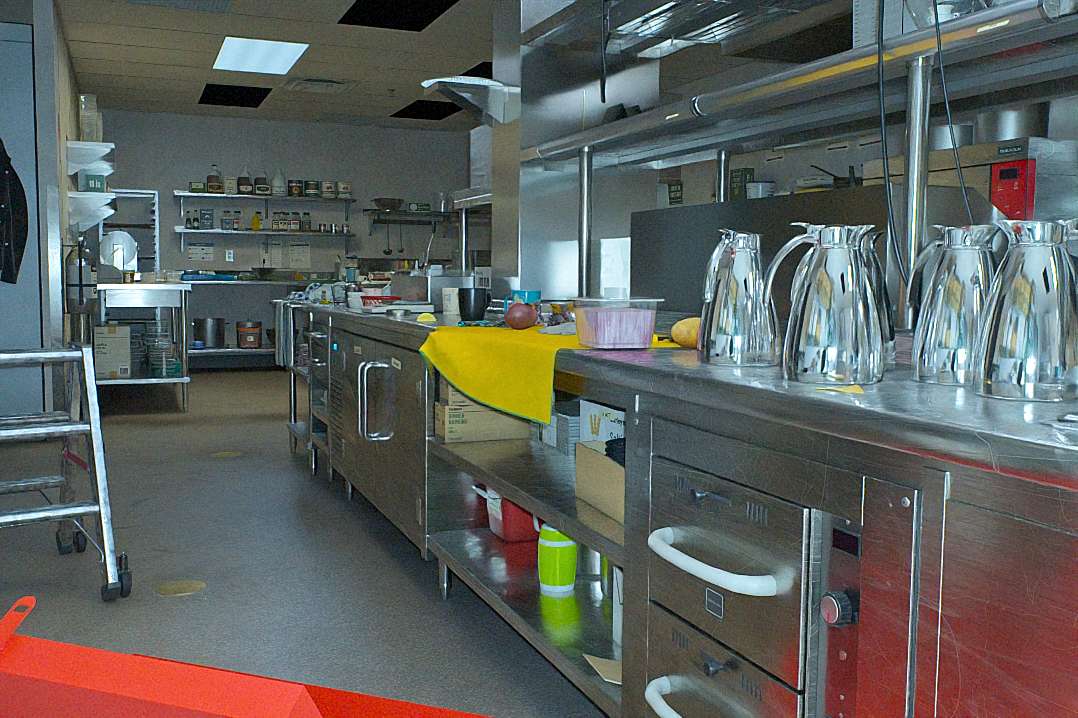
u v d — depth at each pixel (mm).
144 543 3747
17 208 5761
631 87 3744
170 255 10248
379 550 3685
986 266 1413
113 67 7864
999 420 1071
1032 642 988
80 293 6105
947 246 1444
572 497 2215
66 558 3543
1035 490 985
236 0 5861
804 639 1322
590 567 2607
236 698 988
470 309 2891
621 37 3598
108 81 8451
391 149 11015
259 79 8297
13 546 3689
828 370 1407
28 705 1116
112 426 6527
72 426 3124
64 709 1092
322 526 4023
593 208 3725
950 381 1409
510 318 2634
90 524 4018
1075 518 944
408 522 3205
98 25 6512
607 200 3744
